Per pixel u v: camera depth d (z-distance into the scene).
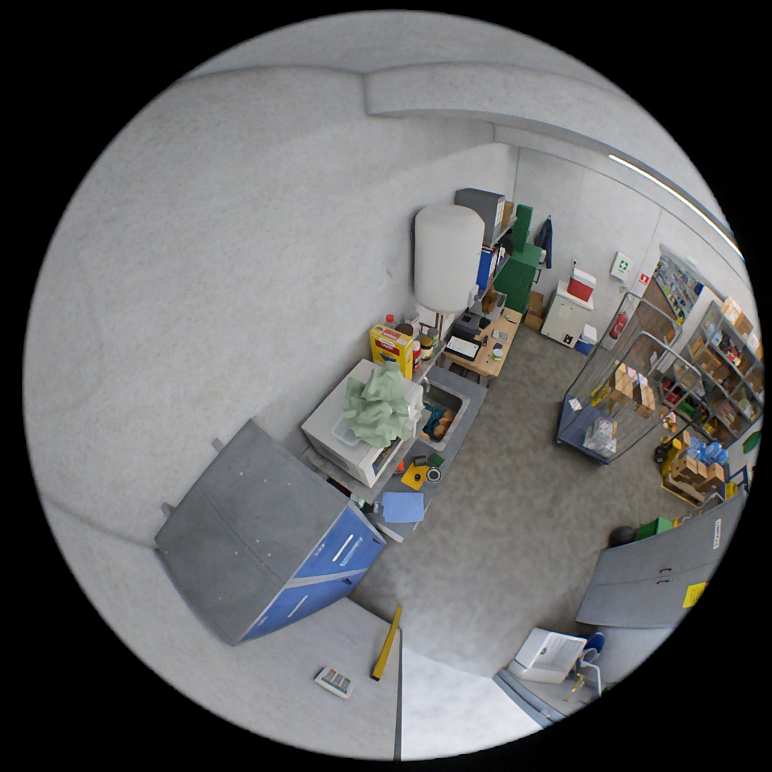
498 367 2.283
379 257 1.051
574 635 1.194
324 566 0.706
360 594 1.752
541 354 3.411
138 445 0.430
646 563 0.965
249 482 0.656
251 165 0.404
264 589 0.468
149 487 0.477
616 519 1.877
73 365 0.221
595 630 1.144
